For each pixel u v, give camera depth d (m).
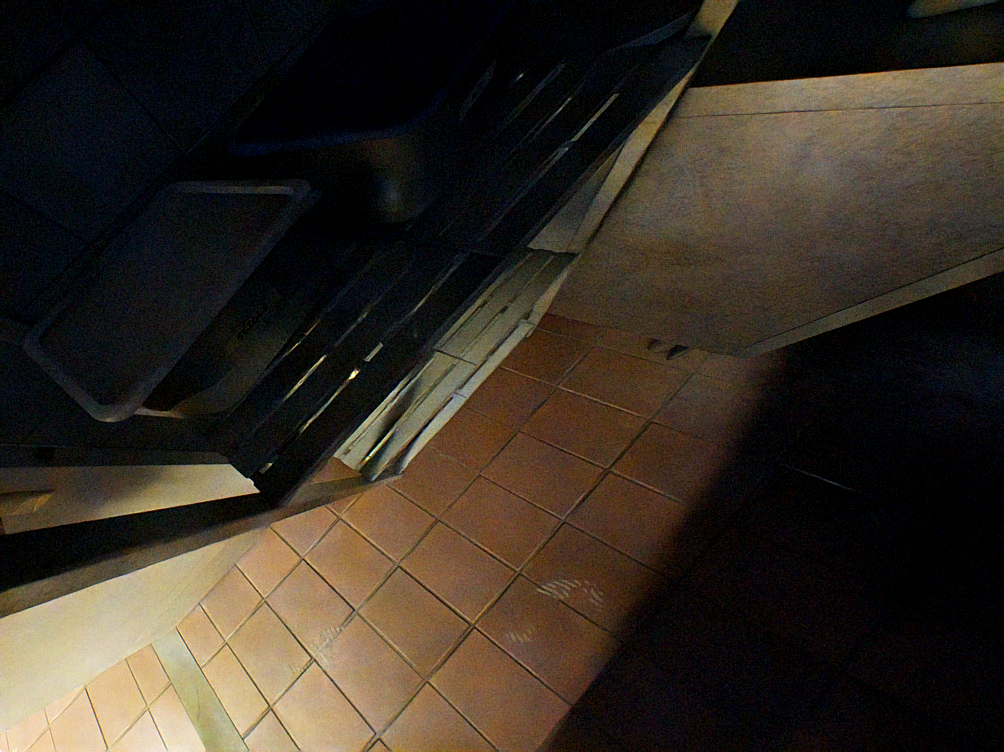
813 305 0.549
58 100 0.332
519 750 0.702
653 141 0.413
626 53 0.333
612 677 0.694
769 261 0.520
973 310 0.718
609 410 0.901
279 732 0.879
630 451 0.845
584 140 0.307
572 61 0.359
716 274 0.586
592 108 0.320
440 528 0.937
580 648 0.731
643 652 0.693
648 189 0.512
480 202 0.324
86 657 0.741
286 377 0.325
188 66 0.385
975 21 0.299
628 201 0.545
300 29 0.441
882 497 0.658
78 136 0.358
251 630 1.019
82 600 0.572
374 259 0.354
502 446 0.967
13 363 0.453
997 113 0.300
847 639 0.605
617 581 0.753
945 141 0.329
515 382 1.030
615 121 0.302
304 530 1.090
